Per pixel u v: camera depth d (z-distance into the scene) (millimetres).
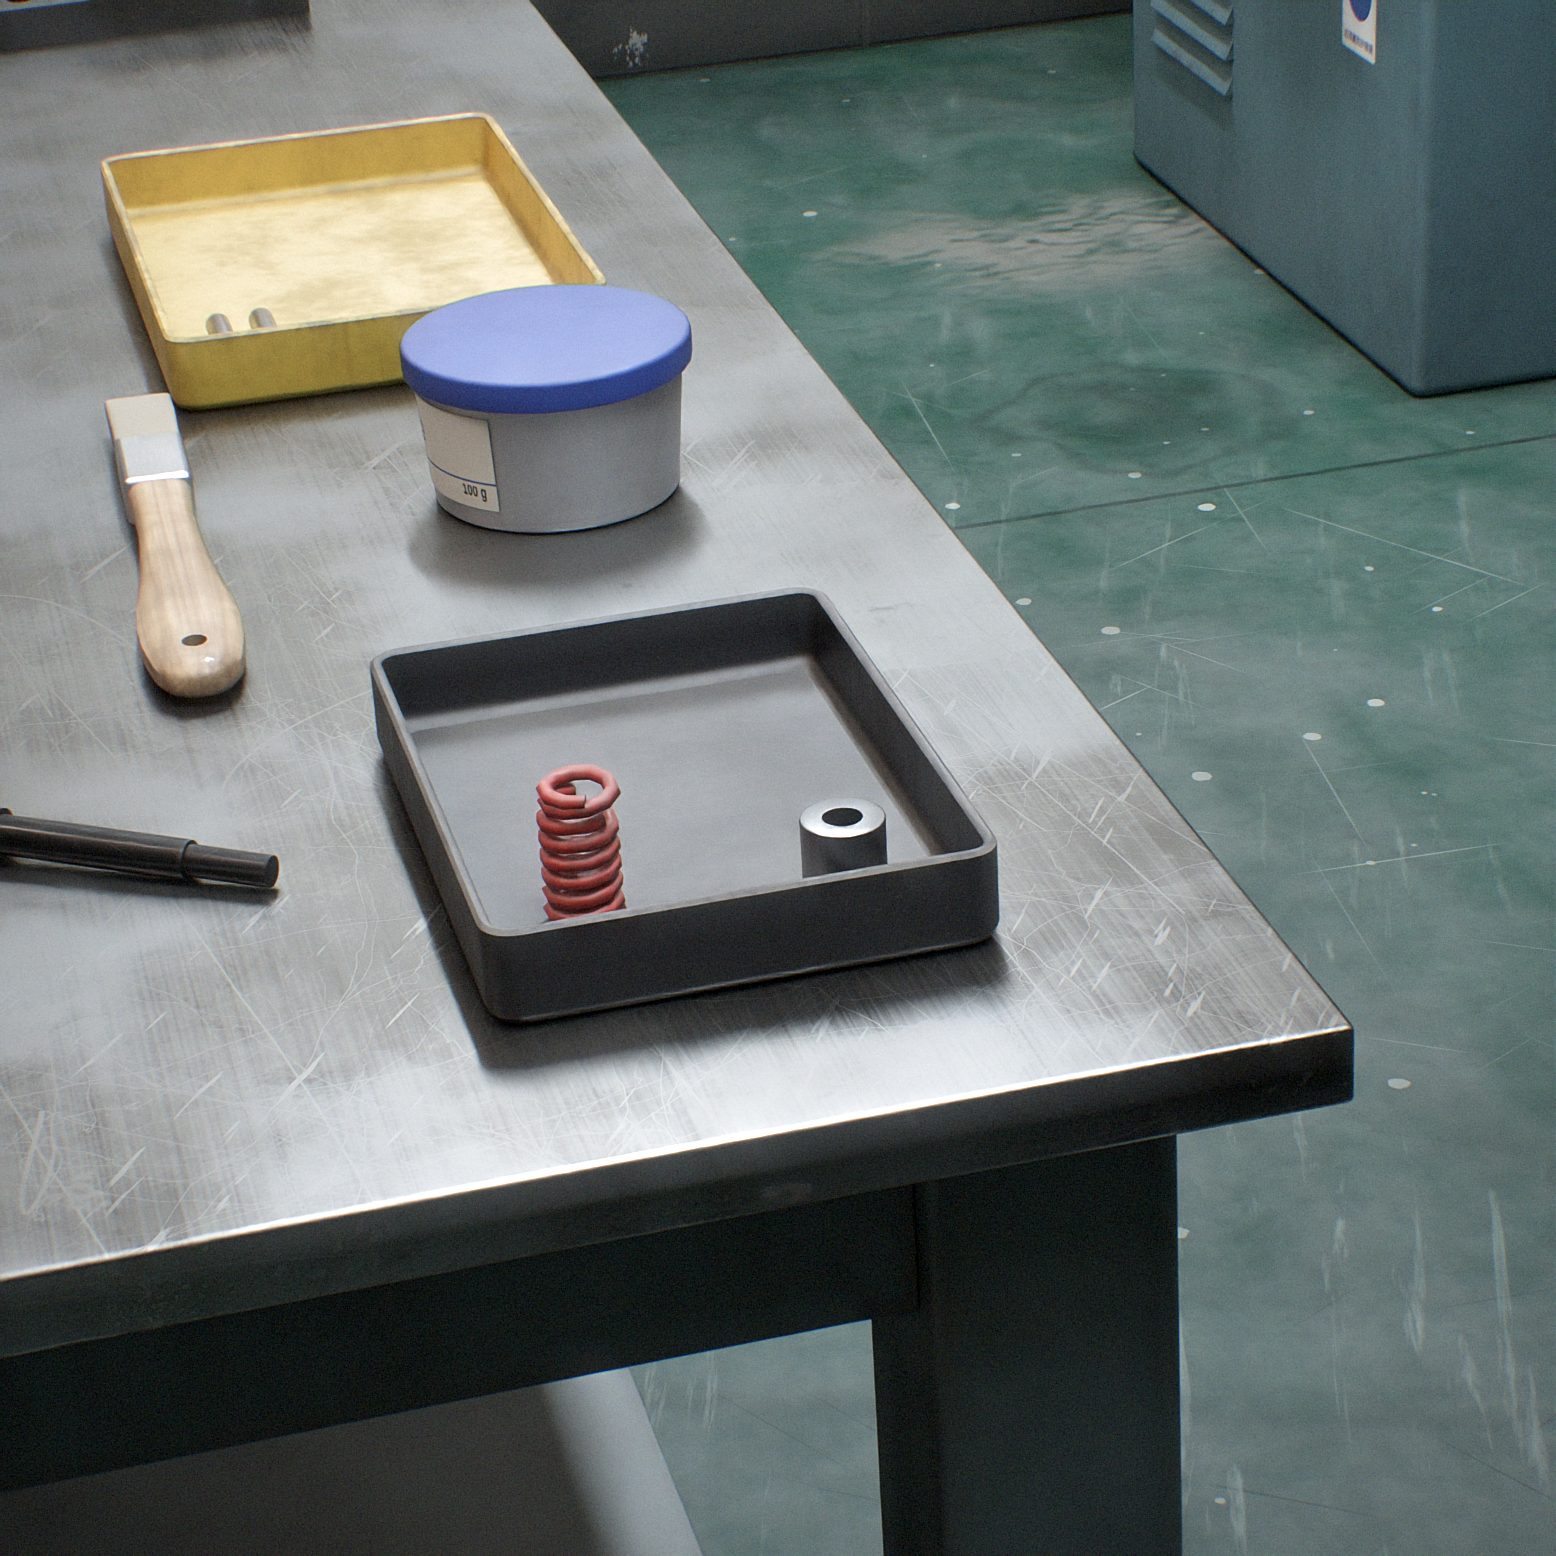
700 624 1016
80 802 986
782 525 1123
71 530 1146
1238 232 3587
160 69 1572
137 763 1004
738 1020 870
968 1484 918
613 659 1014
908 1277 901
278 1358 867
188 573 1080
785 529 1120
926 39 4269
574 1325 883
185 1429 868
